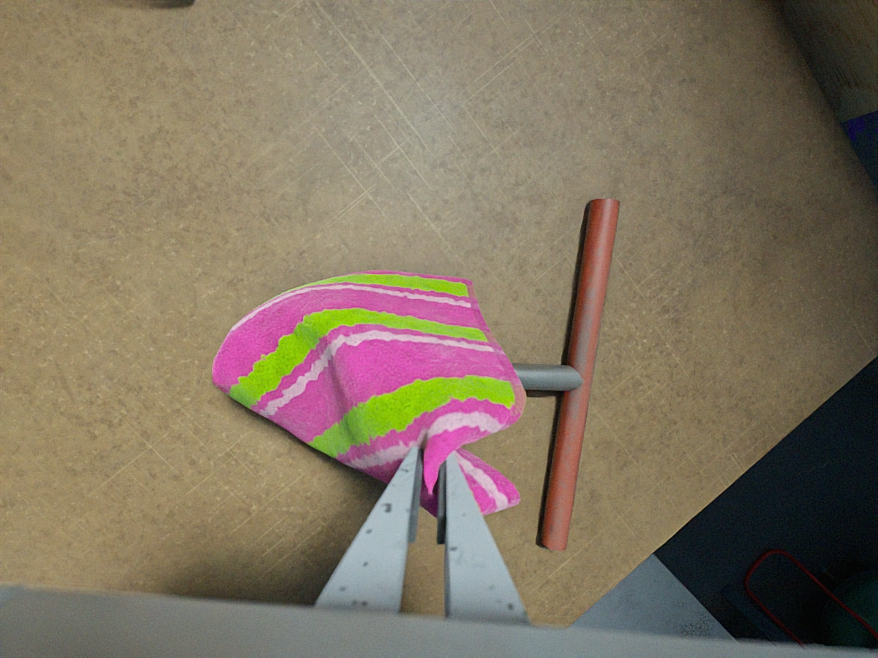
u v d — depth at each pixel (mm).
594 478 265
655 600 348
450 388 126
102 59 204
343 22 217
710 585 1313
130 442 224
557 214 243
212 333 224
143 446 225
